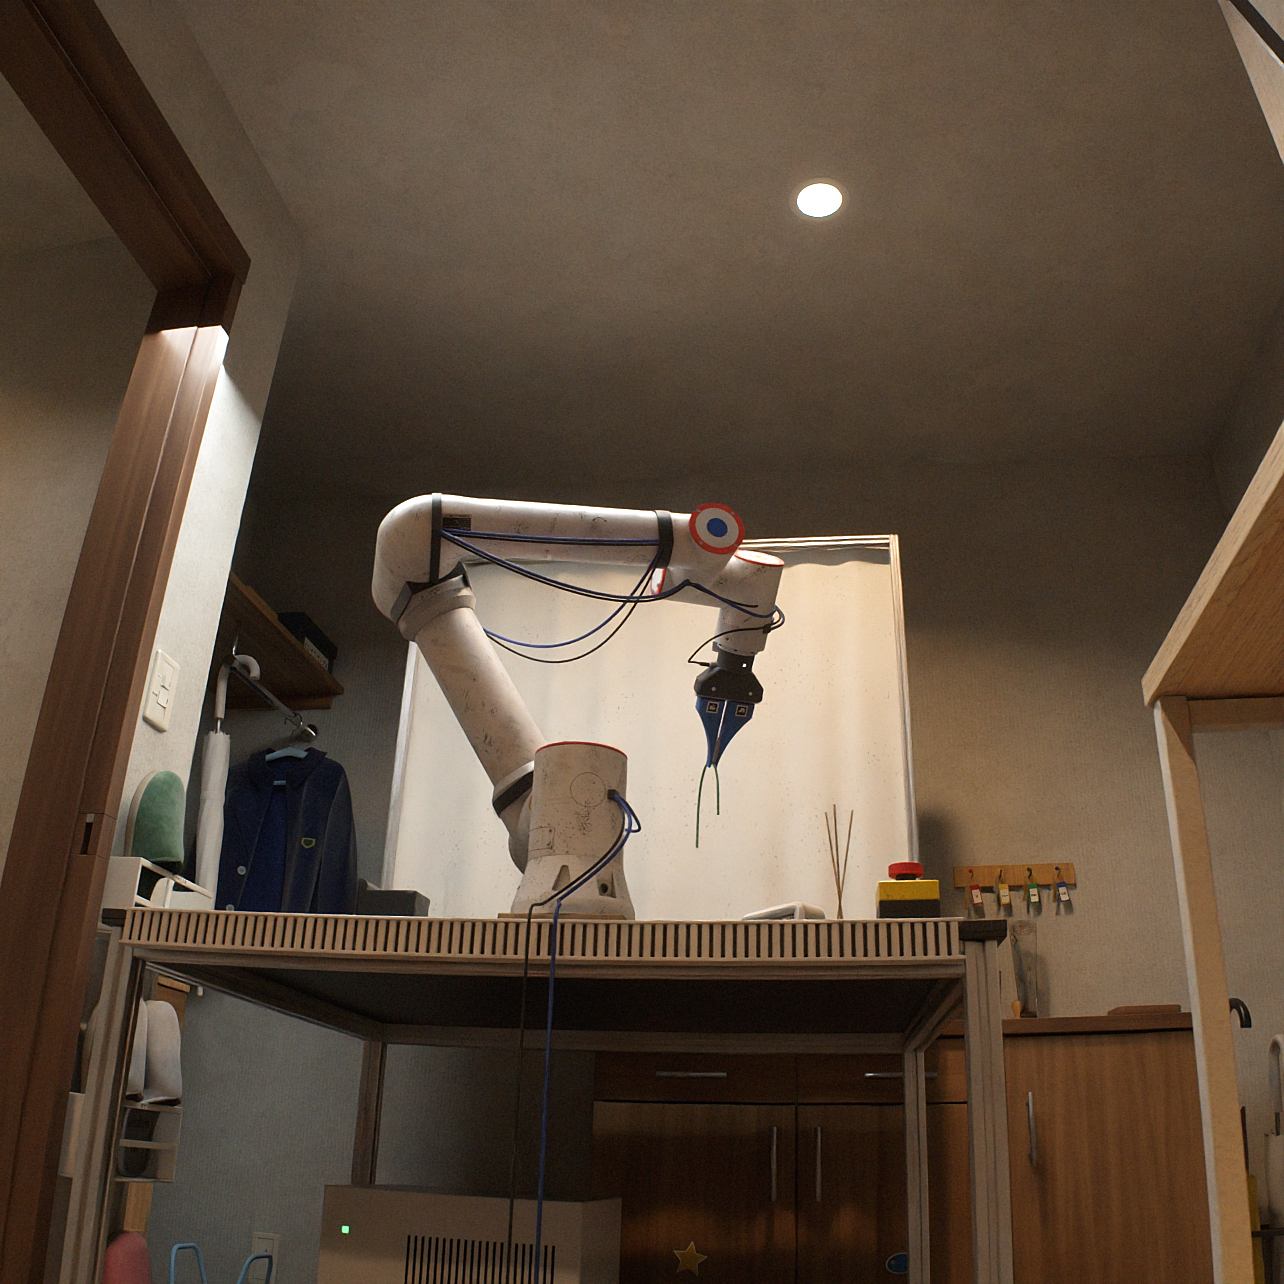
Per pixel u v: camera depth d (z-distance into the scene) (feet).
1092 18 6.080
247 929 4.251
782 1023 6.323
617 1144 7.169
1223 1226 2.061
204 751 8.540
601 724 7.966
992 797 8.928
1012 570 9.723
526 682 8.205
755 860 7.413
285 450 10.420
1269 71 3.800
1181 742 2.491
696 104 6.841
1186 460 9.904
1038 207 7.448
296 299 8.553
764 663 7.999
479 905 7.528
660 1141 7.137
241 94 6.790
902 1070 7.091
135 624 5.653
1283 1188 6.940
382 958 4.211
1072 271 7.977
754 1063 7.257
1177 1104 6.712
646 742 7.877
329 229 7.880
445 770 8.002
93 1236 3.956
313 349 9.098
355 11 6.254
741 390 9.446
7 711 6.291
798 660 7.971
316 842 9.157
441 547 4.960
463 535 4.923
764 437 10.035
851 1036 6.693
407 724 8.064
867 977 4.077
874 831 7.375
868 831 7.376
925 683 9.420
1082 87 6.527
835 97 6.741
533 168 7.354
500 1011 6.235
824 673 7.901
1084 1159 6.675
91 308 7.616
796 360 9.066
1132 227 7.540
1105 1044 6.945
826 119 6.899
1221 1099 2.164
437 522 4.909
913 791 7.365
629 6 6.215
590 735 7.962
